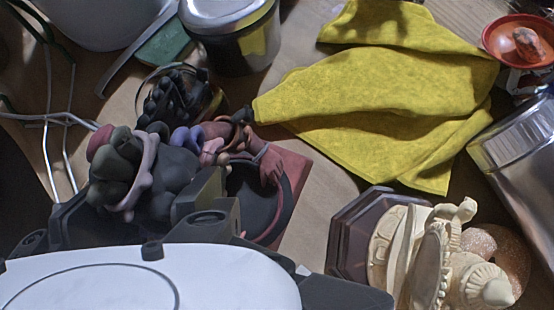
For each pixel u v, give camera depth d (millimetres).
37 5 236
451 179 396
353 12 335
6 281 51
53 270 55
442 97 339
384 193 369
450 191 398
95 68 323
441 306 222
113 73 307
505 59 303
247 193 244
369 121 366
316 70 338
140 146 111
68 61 313
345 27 334
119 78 333
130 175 103
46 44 255
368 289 86
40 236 95
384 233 339
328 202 388
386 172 369
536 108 290
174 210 102
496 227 389
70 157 343
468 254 219
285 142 372
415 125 368
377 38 328
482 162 342
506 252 391
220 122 195
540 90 343
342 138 373
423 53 335
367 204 356
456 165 394
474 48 313
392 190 380
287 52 354
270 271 61
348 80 341
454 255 225
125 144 90
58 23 253
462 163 394
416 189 372
